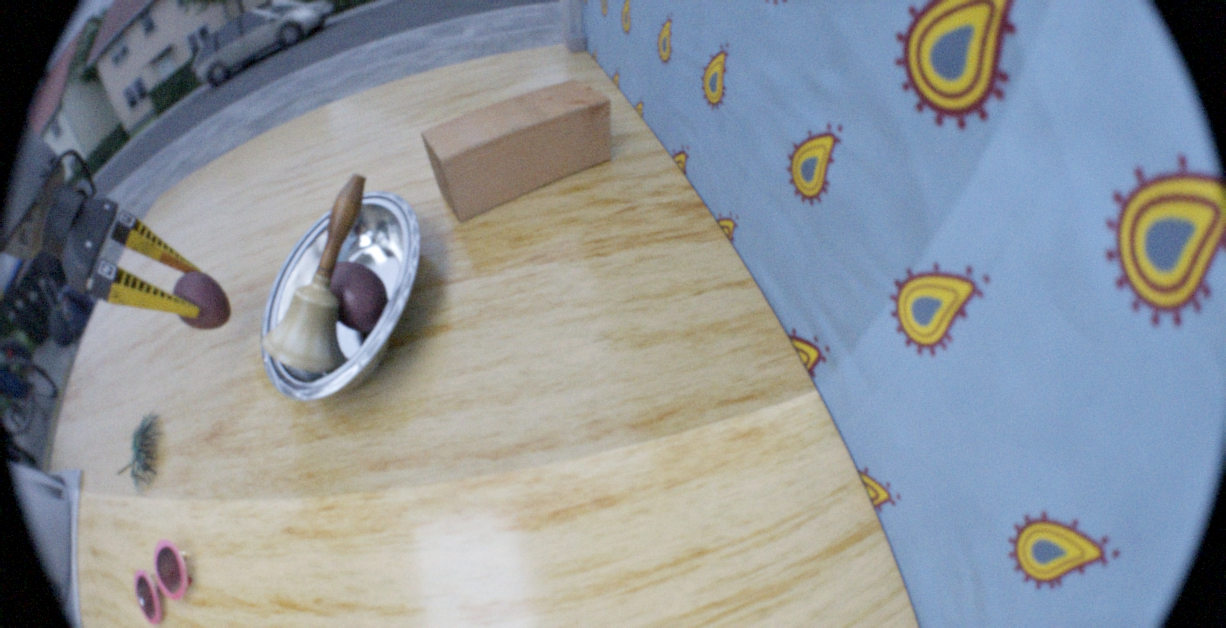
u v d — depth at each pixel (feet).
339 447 0.916
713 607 0.724
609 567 0.783
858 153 0.677
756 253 1.193
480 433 0.962
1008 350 0.436
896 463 0.737
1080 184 0.256
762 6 0.769
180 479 0.772
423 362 1.077
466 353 1.096
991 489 0.472
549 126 1.335
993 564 0.441
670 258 1.300
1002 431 0.454
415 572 0.751
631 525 0.838
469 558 0.783
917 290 0.621
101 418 0.813
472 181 1.311
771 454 0.927
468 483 0.887
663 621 0.710
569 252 1.316
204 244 1.472
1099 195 0.230
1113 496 0.217
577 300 1.201
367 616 0.670
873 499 0.824
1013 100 0.317
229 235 1.490
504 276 1.258
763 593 0.734
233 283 1.283
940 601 0.567
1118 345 0.232
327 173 1.715
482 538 0.812
